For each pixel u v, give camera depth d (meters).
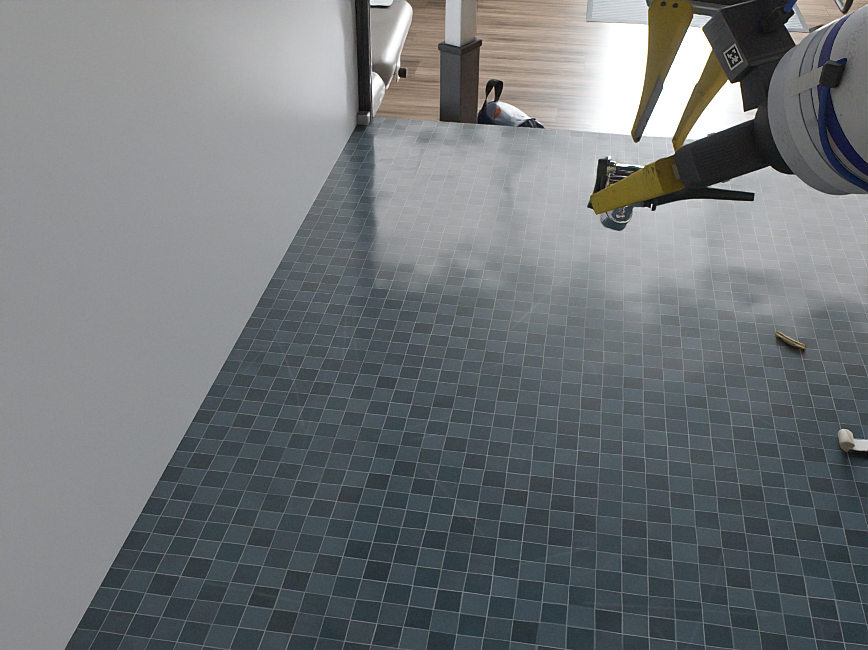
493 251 1.348
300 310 1.227
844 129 0.539
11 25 0.657
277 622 0.840
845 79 0.529
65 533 0.798
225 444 1.023
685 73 4.084
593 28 4.542
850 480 0.988
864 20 0.529
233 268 1.136
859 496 0.970
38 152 0.704
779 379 1.121
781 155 0.587
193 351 1.037
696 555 0.905
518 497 0.964
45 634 0.782
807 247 1.363
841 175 0.565
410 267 1.312
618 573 0.887
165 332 0.959
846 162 0.553
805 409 1.078
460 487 0.974
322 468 0.995
